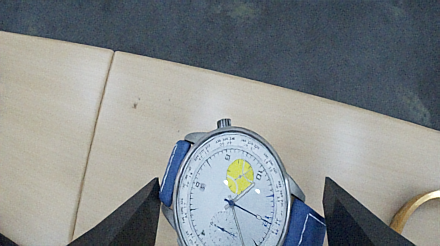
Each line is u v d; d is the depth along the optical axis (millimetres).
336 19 1146
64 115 181
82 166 173
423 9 1118
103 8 1271
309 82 1102
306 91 1096
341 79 1092
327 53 1119
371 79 1079
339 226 102
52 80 187
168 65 180
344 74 1095
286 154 162
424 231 143
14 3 1361
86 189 169
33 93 187
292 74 1116
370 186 153
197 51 1174
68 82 186
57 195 170
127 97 178
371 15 1135
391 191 151
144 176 167
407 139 155
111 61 187
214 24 1192
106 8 1269
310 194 156
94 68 185
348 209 96
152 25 1222
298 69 1117
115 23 1245
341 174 156
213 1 1216
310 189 156
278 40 1150
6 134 183
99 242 84
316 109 165
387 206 149
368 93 1069
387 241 78
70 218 166
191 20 1207
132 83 180
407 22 1113
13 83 192
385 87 1067
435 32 1091
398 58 1085
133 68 182
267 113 168
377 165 155
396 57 1087
